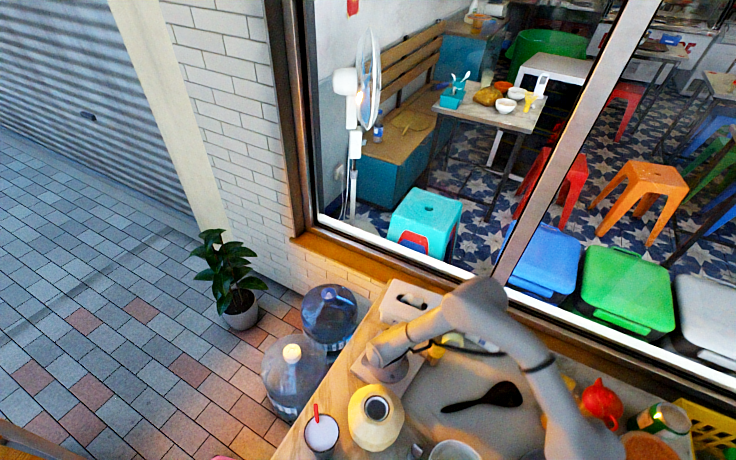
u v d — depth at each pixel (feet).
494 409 2.654
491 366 2.908
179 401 4.969
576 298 4.599
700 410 3.209
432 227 5.043
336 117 6.728
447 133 10.133
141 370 5.293
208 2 3.448
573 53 10.131
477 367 2.899
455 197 8.719
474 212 8.290
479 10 11.704
